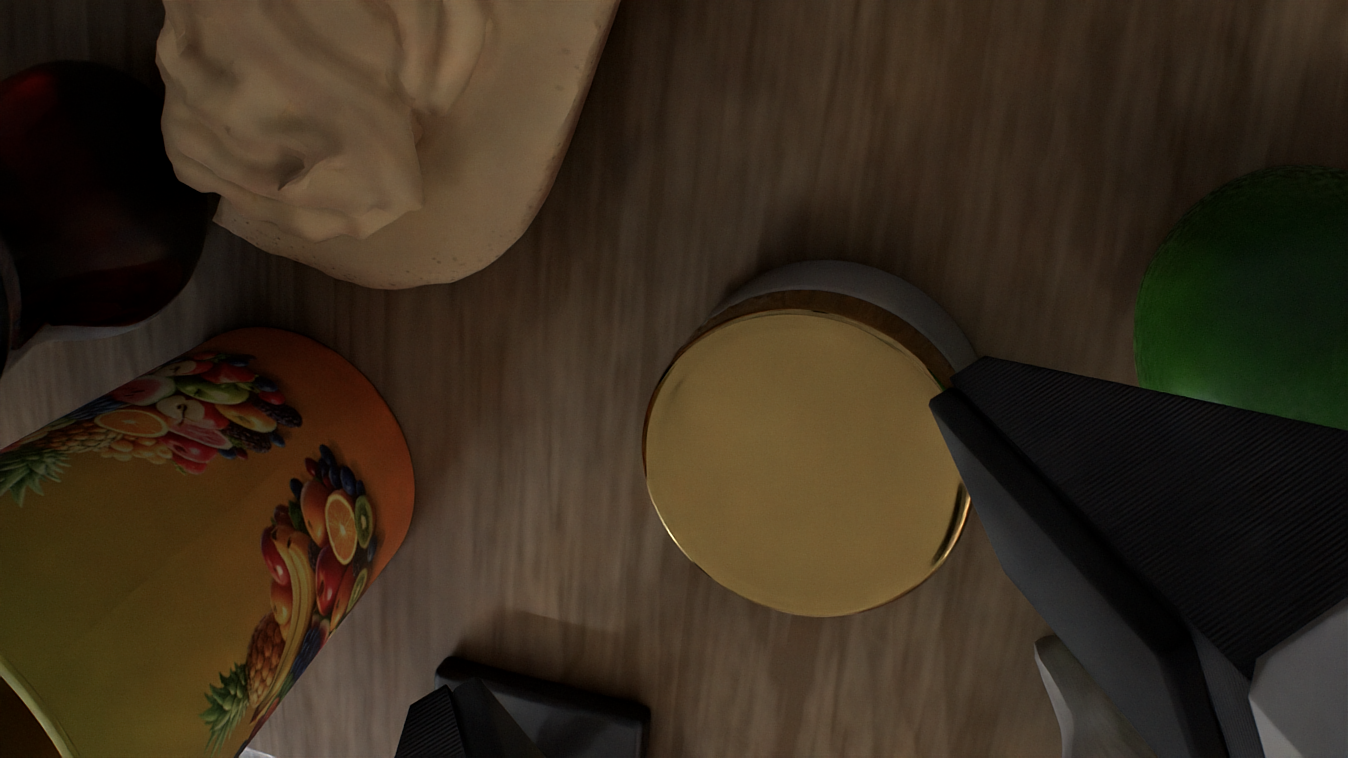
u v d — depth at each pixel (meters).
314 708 0.362
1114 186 0.258
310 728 0.366
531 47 0.247
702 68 0.272
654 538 0.314
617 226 0.289
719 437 0.266
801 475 0.264
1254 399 0.209
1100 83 0.252
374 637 0.347
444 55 0.245
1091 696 0.277
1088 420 0.085
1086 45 0.250
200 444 0.269
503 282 0.301
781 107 0.271
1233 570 0.072
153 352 0.335
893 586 0.268
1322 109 0.242
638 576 0.319
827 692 0.317
